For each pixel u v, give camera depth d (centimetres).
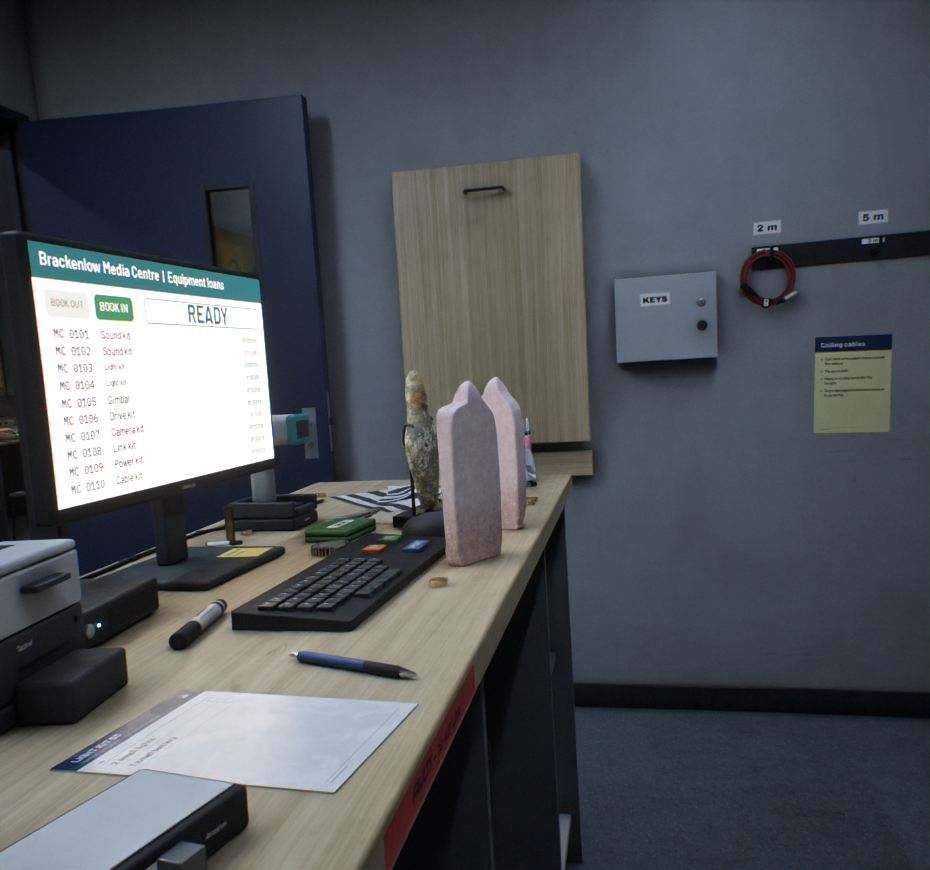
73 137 308.0
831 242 280.8
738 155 283.5
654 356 285.9
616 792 250.5
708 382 292.7
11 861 46.9
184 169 302.0
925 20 270.5
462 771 98.5
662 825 232.5
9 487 877.9
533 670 166.0
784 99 279.4
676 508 299.1
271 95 309.0
